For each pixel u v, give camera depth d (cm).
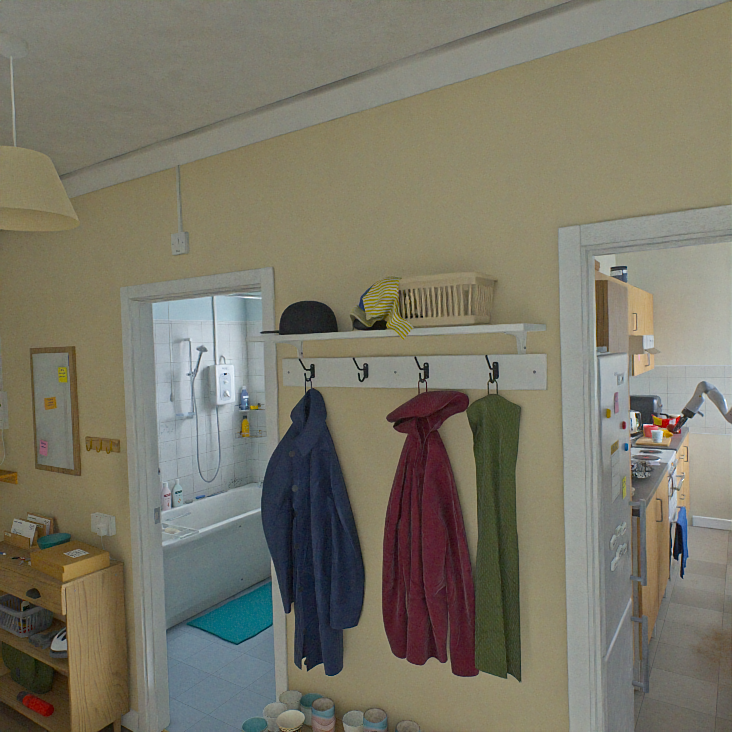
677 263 534.9
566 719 160.7
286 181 207.7
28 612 278.9
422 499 171.8
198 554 385.9
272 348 212.8
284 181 208.2
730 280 512.9
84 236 277.6
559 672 161.2
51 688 284.9
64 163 255.6
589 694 155.8
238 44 160.5
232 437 507.0
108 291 268.8
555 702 162.2
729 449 518.5
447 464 170.4
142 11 143.5
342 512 188.9
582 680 156.5
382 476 190.5
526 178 160.6
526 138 160.1
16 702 276.0
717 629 345.9
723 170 135.3
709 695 282.9
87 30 151.1
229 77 179.8
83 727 249.9
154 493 268.3
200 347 445.6
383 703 194.0
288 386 211.1
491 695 172.6
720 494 523.8
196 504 464.2
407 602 177.6
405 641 180.4
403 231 182.5
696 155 138.2
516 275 163.2
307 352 205.6
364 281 191.2
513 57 160.5
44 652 266.0
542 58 156.9
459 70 169.0
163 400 447.2
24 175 147.4
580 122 152.2
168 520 435.8
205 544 391.5
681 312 534.8
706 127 136.8
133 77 177.8
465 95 169.3
